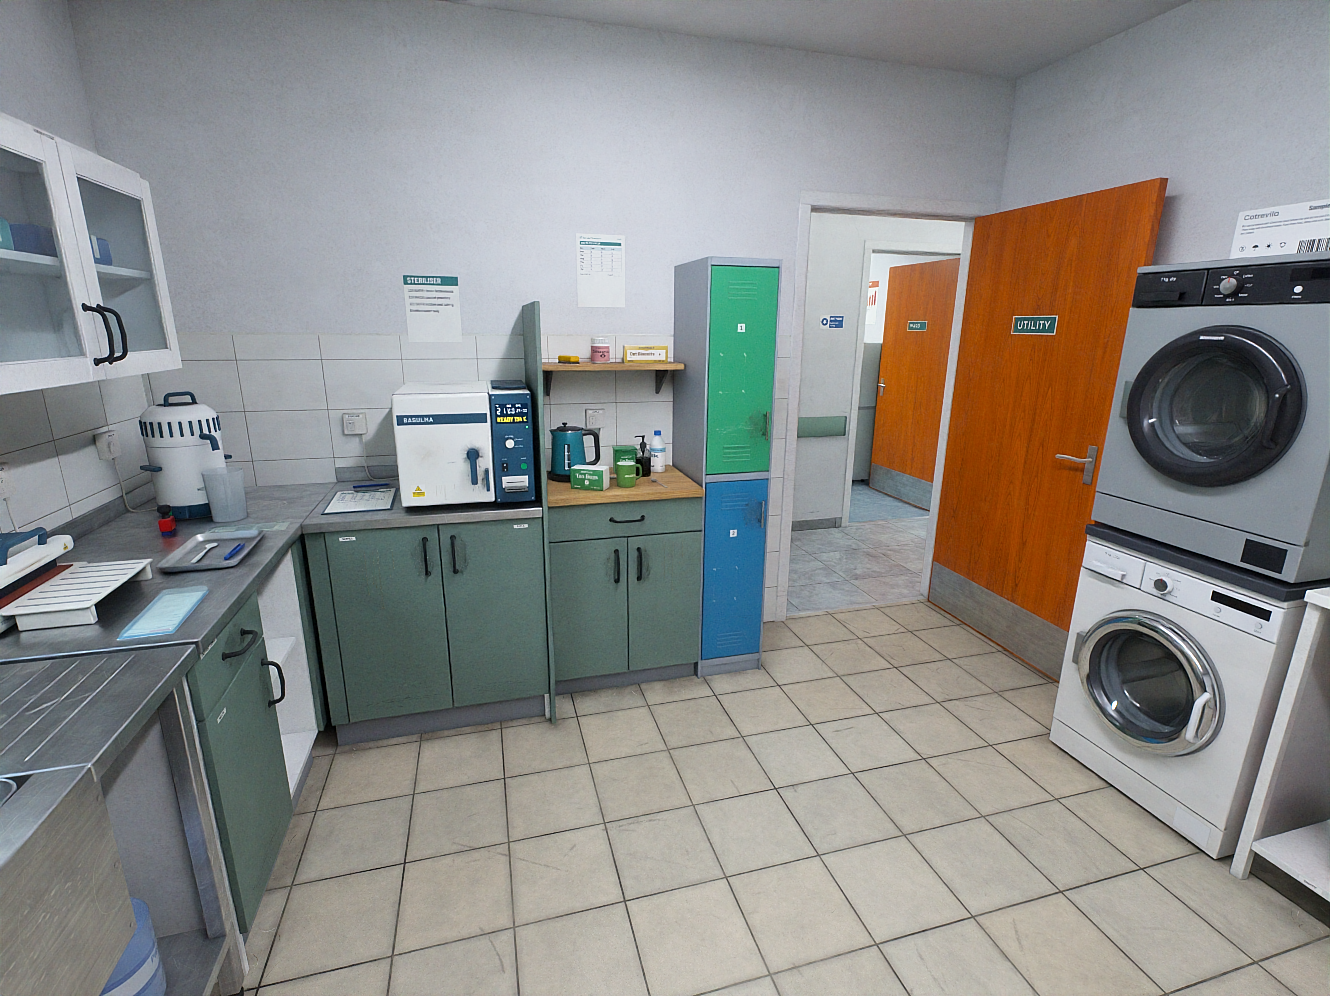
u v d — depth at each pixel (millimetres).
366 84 2382
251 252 2415
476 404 2212
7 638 1341
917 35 2626
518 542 2360
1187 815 1986
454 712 2513
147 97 2221
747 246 2926
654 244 2811
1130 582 2110
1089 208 2594
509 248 2656
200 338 2440
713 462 2654
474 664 2433
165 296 1943
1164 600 2013
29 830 837
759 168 2853
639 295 2849
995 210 3211
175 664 1245
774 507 3306
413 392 2244
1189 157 2370
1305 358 1630
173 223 2329
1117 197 2477
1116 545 2151
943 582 3586
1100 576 2217
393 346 2629
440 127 2481
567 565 2562
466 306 2666
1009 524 3099
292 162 2380
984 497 3247
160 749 1379
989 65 2919
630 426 2988
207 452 2155
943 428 3580
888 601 3737
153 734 1367
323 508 2299
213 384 2489
